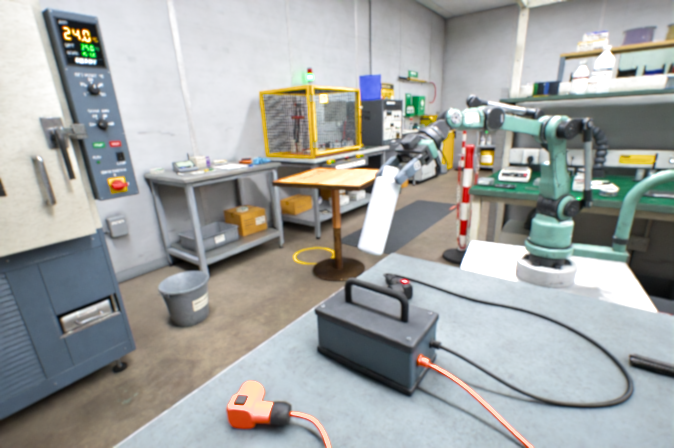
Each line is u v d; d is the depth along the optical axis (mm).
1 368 1249
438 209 4176
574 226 2198
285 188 3857
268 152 3433
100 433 1306
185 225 2944
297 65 3708
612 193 1493
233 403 408
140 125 2528
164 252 2830
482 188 1768
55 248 1317
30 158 1147
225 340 1834
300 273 2600
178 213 2875
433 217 3862
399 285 679
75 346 1425
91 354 1479
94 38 1270
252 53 3218
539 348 532
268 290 2359
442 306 660
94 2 2192
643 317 599
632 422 401
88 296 1435
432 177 6225
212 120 2993
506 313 628
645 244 1982
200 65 2827
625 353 513
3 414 1269
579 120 743
